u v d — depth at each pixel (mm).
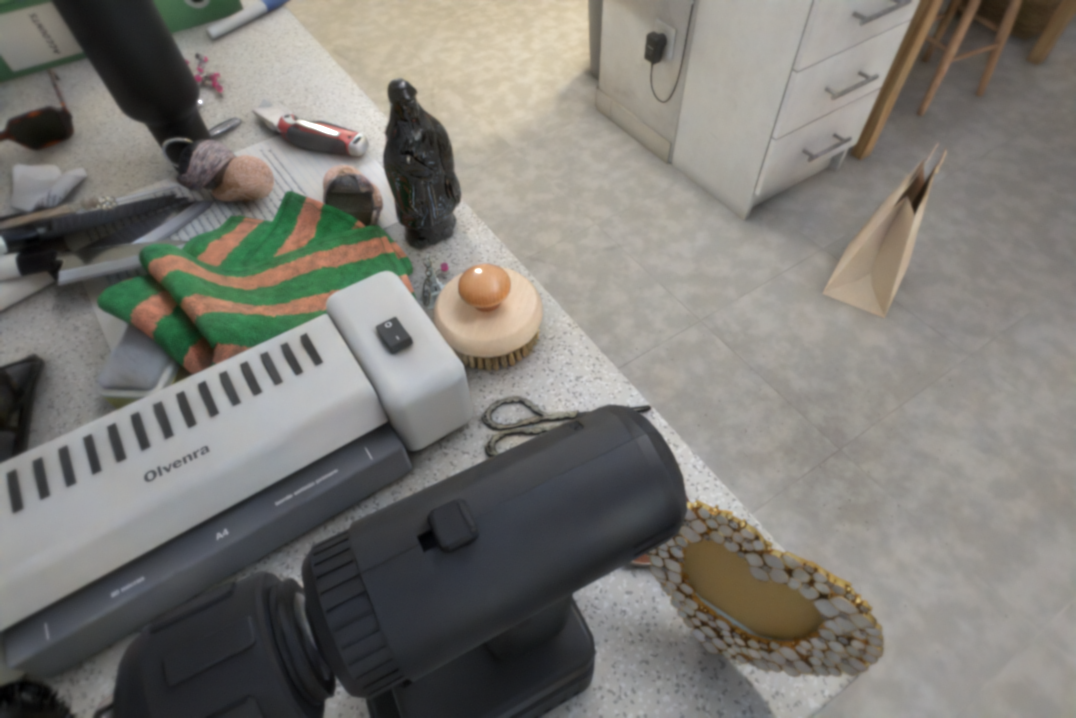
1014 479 1346
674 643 381
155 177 668
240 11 849
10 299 559
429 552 202
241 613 196
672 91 1848
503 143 2110
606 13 1937
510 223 1876
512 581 205
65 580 356
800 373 1523
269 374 417
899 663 1146
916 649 1159
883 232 1504
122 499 365
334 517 437
